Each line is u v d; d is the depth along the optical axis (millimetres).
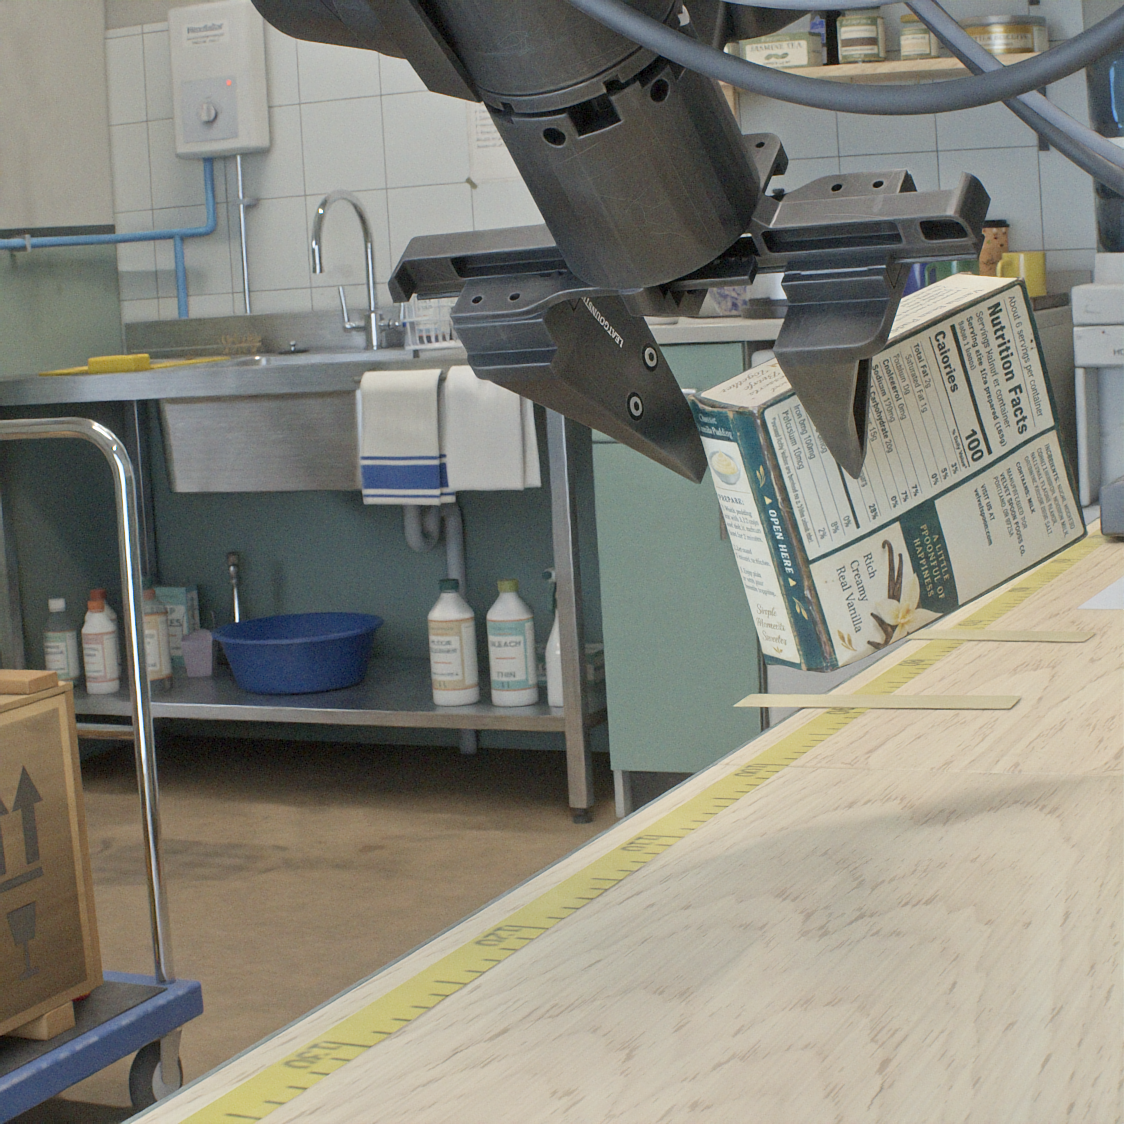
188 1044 3173
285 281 5089
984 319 704
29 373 4913
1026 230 4414
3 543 4781
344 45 617
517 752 4984
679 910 642
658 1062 520
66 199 5079
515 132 584
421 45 575
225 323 5144
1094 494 4050
